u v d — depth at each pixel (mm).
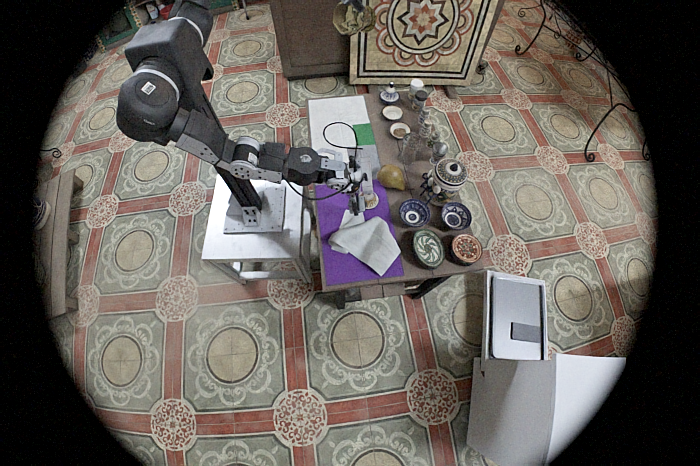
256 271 1544
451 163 799
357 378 1316
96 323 1396
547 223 1677
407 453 1169
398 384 1303
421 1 1625
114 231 1645
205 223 1671
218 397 1267
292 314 1447
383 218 884
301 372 1326
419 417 1237
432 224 876
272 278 1391
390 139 1026
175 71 498
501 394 1013
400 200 914
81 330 1372
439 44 1869
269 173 606
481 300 1476
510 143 1957
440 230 867
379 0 1623
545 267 1553
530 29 2718
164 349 1356
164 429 1187
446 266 817
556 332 1392
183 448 1155
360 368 1335
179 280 1517
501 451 888
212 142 540
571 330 1393
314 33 1872
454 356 1355
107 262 1555
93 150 1944
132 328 1395
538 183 1808
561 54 2535
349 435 1206
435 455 1162
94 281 1501
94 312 1422
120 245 1604
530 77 2314
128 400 1233
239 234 1125
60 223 1530
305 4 1678
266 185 1227
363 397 1278
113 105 2164
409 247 843
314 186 936
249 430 1208
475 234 1644
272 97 2144
